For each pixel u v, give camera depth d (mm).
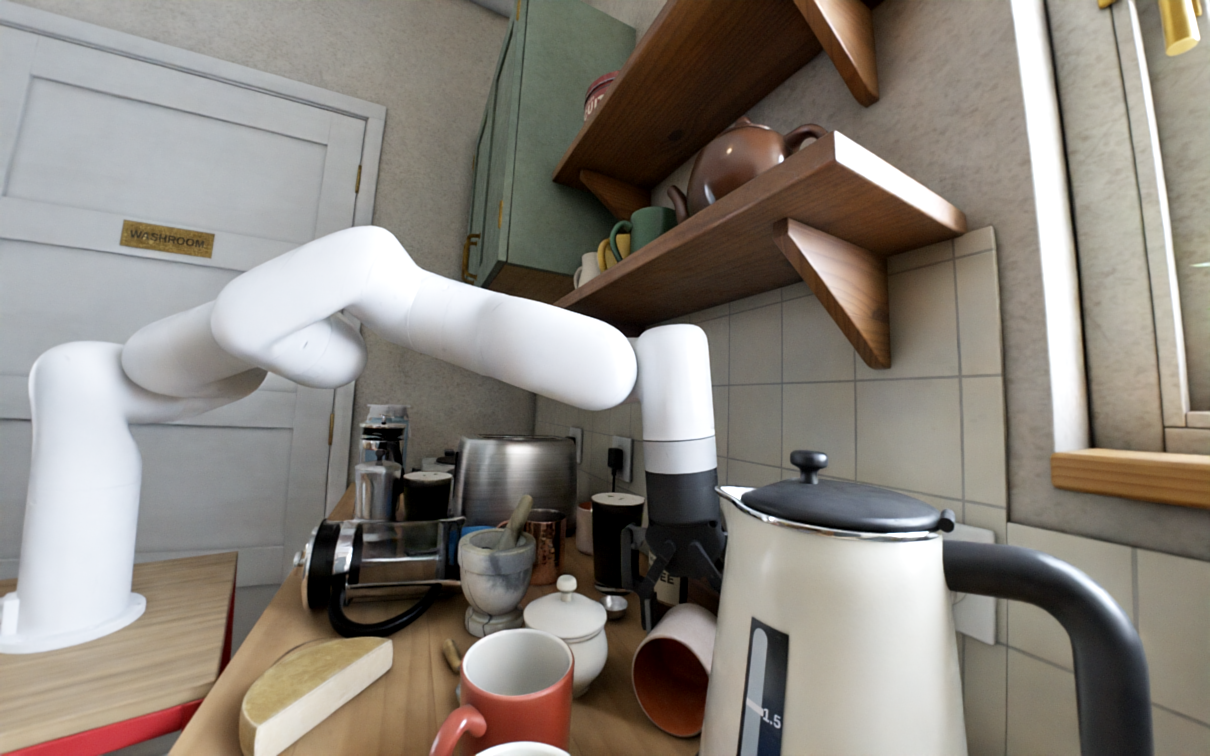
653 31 495
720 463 611
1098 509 261
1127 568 241
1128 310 311
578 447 1097
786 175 292
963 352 339
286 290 357
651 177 825
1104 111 329
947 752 173
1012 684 287
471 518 769
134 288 1037
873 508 201
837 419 445
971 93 349
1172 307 289
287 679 325
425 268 1387
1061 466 262
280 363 389
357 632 432
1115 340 317
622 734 335
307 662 350
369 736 312
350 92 1306
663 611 518
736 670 218
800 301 502
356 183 1296
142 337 422
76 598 402
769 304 548
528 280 934
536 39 877
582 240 897
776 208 325
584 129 699
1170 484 217
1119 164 319
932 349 362
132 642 407
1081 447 318
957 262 347
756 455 548
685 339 387
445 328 414
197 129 1121
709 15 463
